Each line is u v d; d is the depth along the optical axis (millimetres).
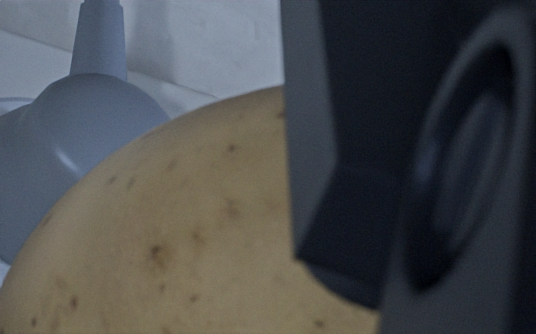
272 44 354
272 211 85
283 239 84
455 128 54
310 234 58
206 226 87
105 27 270
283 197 86
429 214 54
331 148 58
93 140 247
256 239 85
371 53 68
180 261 87
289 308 82
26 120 251
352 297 61
